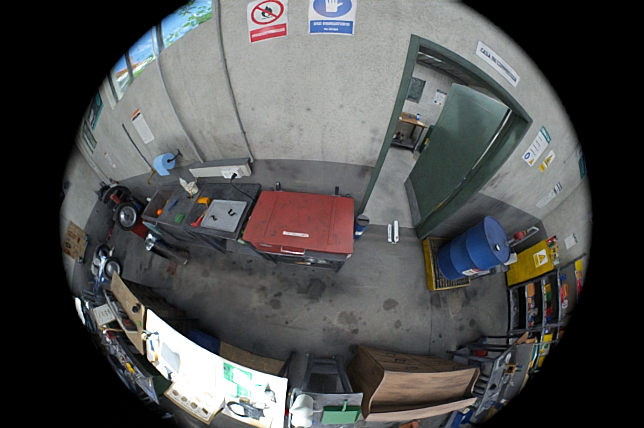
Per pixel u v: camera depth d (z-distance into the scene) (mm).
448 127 1224
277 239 1010
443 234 1807
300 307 1516
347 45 346
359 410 344
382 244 1970
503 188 824
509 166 610
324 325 1410
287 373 909
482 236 976
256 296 1545
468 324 1220
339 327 1398
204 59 301
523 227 1253
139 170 1035
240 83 512
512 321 875
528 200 767
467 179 1077
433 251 1758
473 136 859
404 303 1531
